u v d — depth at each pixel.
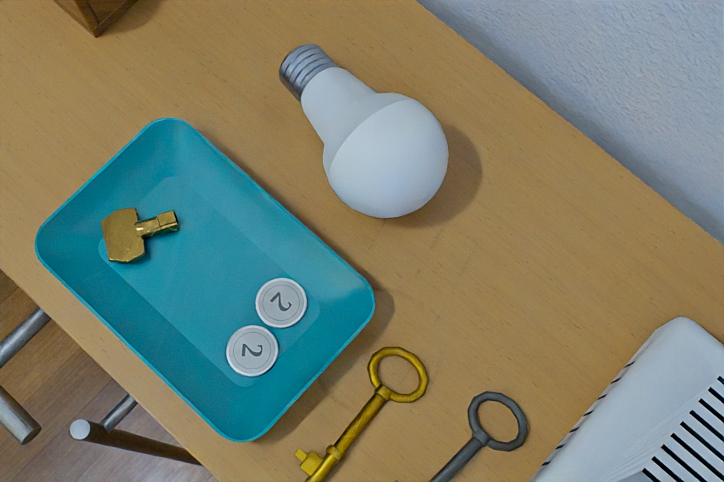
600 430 0.388
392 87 0.469
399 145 0.400
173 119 0.445
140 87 0.469
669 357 0.396
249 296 0.434
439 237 0.447
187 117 0.464
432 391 0.427
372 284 0.441
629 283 0.441
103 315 0.420
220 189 0.445
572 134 0.462
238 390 0.421
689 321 0.402
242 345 0.426
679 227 0.449
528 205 0.452
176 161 0.450
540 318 0.437
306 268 0.434
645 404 0.391
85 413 1.275
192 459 0.983
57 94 0.468
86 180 0.455
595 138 0.491
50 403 1.278
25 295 1.320
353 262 0.444
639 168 0.481
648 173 0.478
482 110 0.466
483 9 0.471
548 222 0.450
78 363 1.293
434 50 0.475
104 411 1.275
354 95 0.424
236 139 0.461
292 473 0.417
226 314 0.432
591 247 0.446
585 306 0.438
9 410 0.479
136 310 0.429
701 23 0.358
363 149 0.401
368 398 0.426
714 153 0.420
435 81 0.470
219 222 0.444
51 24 0.479
